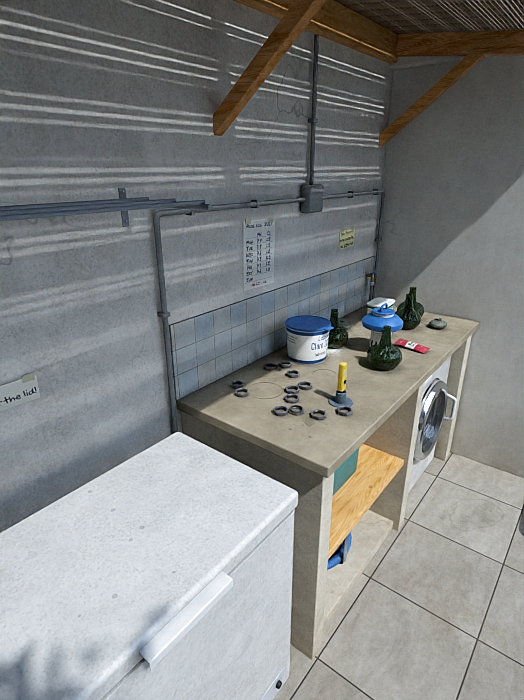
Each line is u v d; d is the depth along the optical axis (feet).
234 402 5.408
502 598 6.181
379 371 6.200
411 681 5.192
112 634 2.886
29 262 3.727
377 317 6.570
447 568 6.651
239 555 3.559
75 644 2.827
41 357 4.003
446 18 6.222
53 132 3.636
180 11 4.290
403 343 6.986
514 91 6.873
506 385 8.251
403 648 5.549
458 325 7.978
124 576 3.297
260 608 4.114
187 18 4.369
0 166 3.393
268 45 4.243
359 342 7.237
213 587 3.275
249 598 3.895
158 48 4.199
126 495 4.117
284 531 4.133
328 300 7.907
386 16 6.384
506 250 7.590
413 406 6.466
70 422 4.394
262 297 6.350
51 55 3.491
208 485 4.239
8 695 2.555
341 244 7.845
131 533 3.686
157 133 4.405
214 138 4.998
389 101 8.025
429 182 8.038
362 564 6.533
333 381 5.920
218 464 4.539
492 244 7.697
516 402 8.230
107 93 3.914
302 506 4.696
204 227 5.194
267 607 4.227
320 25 5.767
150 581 3.255
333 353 6.811
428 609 6.036
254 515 3.867
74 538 3.641
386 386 5.773
